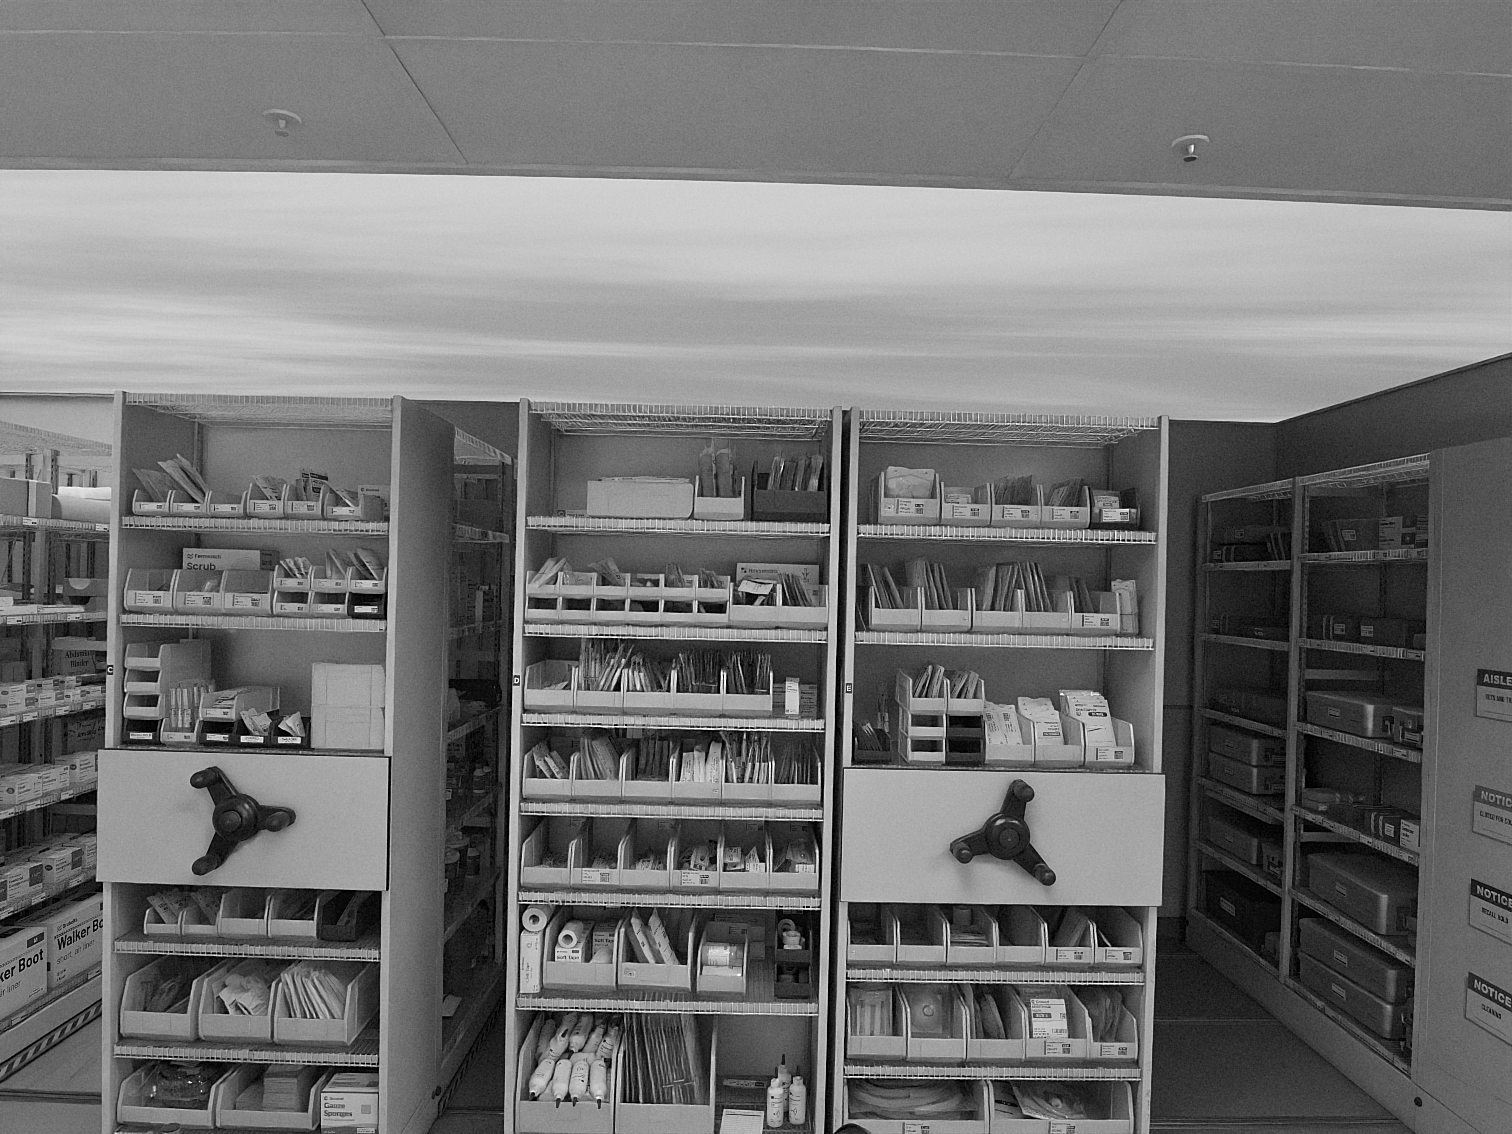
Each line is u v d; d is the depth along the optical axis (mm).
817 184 2246
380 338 3819
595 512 2809
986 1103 2825
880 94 1816
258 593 2861
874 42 1628
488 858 4195
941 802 2767
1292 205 2279
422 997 3087
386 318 3516
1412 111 1805
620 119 1941
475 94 1848
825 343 3748
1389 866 3919
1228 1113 3427
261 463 3229
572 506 3240
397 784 2829
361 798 2749
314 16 1589
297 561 2840
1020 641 2811
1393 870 3862
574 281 3031
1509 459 2978
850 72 1740
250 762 2746
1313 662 4780
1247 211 2326
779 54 1685
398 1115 2877
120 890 2834
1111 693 3174
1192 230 2462
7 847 4170
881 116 1903
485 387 4783
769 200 2348
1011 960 2824
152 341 3931
